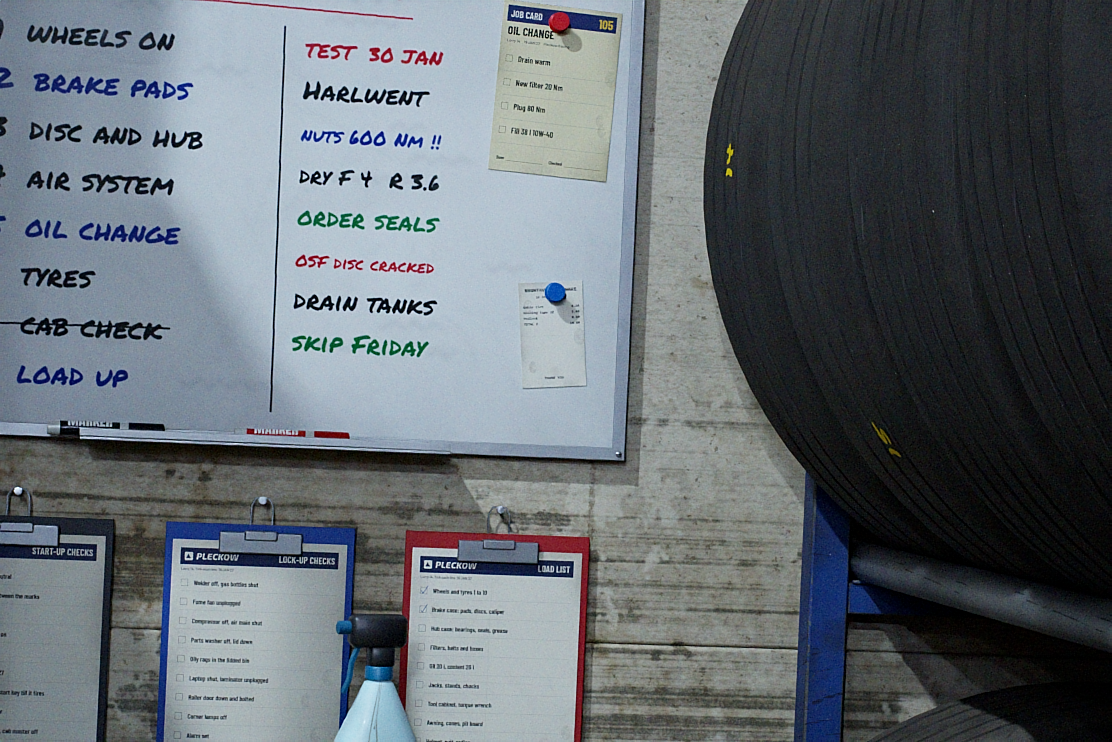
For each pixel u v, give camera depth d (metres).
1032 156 1.876
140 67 3.050
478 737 3.109
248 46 3.069
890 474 2.650
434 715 3.101
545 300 3.121
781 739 3.180
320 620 3.081
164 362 3.053
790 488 3.185
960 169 2.110
